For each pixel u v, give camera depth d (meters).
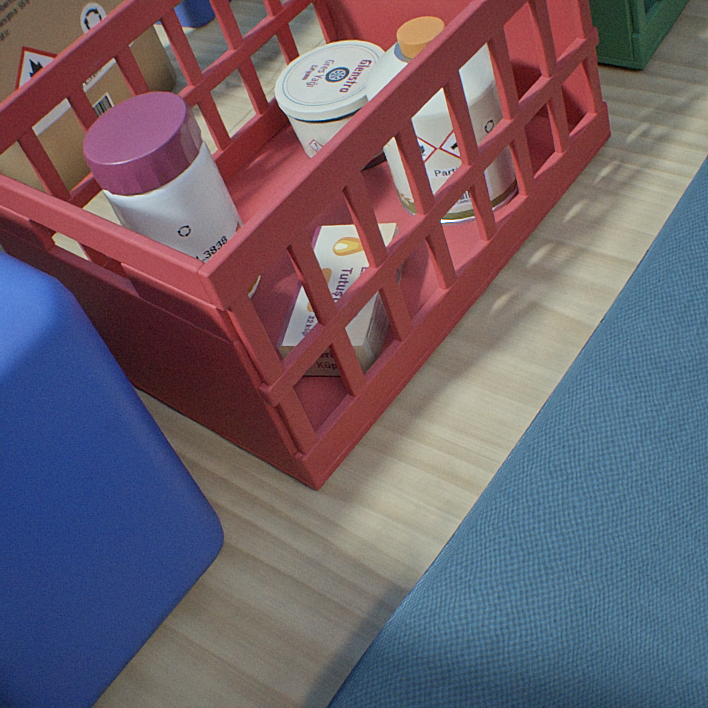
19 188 0.686
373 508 0.717
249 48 0.932
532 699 0.554
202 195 0.776
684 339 0.658
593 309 0.775
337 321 0.678
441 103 0.767
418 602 0.563
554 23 0.816
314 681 0.645
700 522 0.612
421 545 0.688
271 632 0.676
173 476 0.647
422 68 0.654
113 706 0.670
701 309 0.669
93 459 0.588
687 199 0.700
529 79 0.883
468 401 0.753
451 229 0.847
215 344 0.645
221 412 0.739
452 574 0.571
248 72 0.943
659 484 0.616
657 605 0.588
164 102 0.768
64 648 0.619
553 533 0.592
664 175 0.844
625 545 0.599
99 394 0.576
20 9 0.925
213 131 0.937
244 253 0.591
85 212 0.646
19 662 0.593
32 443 0.550
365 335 0.749
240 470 0.769
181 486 0.656
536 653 0.564
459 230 0.844
